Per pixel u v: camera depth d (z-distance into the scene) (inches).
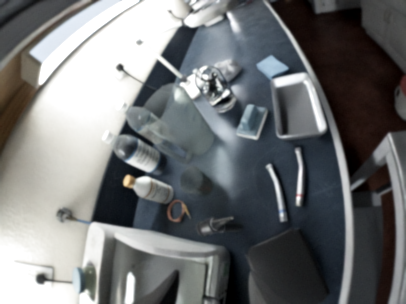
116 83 20.30
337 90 41.75
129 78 22.38
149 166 18.70
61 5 4.65
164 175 20.12
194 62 31.23
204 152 18.16
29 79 8.26
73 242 12.45
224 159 16.24
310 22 63.03
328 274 6.74
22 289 5.49
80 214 14.09
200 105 22.65
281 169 12.51
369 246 16.21
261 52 20.94
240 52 23.87
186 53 36.57
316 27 58.91
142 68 24.84
